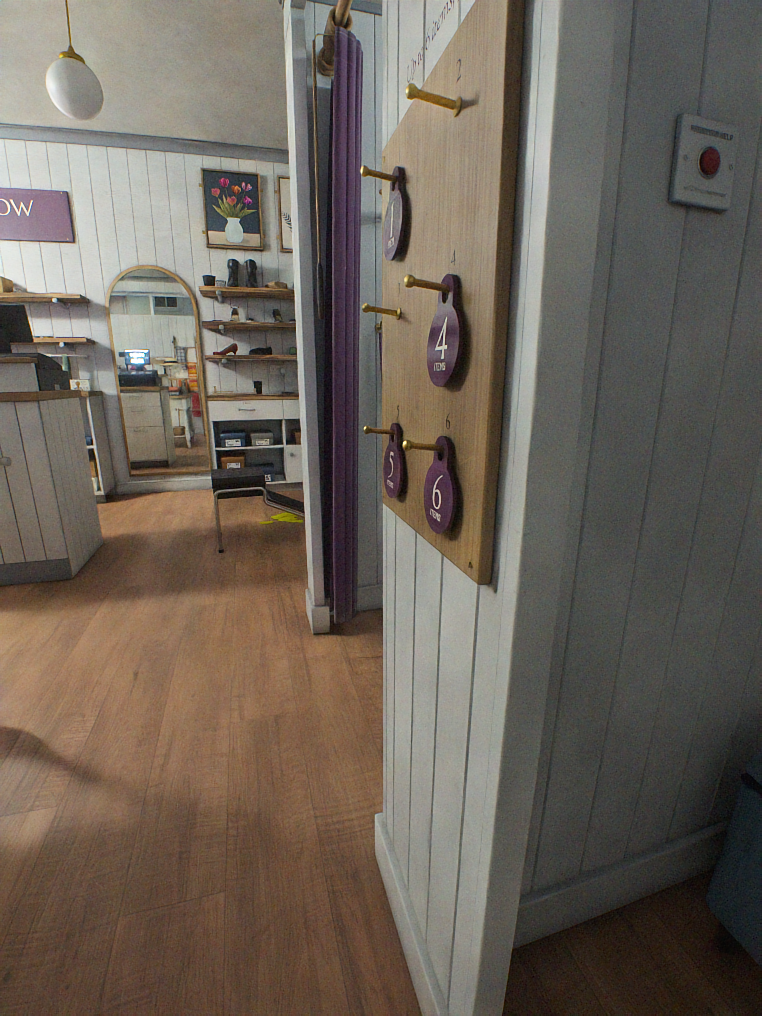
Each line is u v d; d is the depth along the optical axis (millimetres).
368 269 1619
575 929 793
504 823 432
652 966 733
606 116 282
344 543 1620
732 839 695
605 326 513
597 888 784
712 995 690
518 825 439
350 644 1712
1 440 2039
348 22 1234
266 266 3892
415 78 469
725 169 490
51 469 2140
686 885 860
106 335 3699
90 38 2351
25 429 2055
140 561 2509
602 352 521
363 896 854
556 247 296
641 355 534
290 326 3802
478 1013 515
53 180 3329
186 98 2929
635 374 539
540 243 298
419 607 592
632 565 618
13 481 2095
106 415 3853
